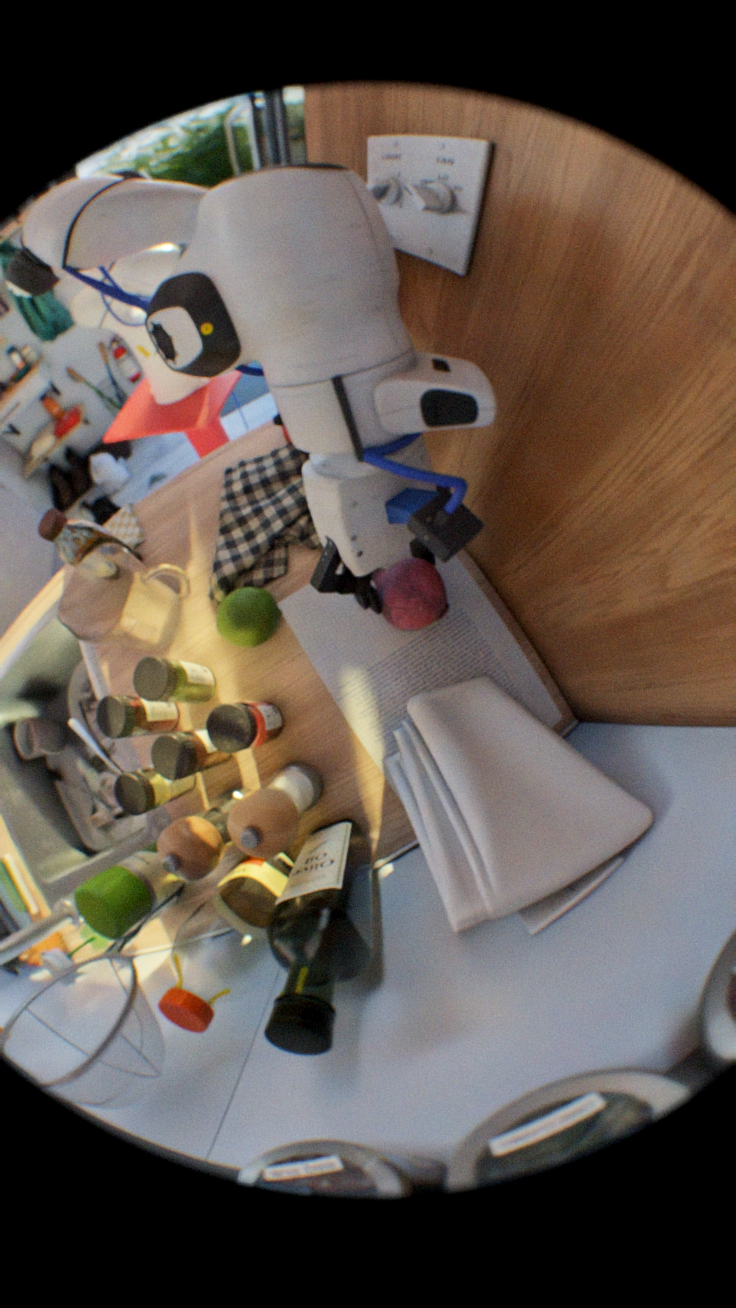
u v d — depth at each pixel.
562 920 0.127
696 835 0.107
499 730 0.264
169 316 0.107
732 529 0.101
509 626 0.381
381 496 0.224
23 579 0.876
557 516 0.230
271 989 0.172
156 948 0.291
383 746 0.357
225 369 0.155
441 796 0.226
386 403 0.149
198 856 0.199
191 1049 0.094
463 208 0.078
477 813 0.186
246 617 0.321
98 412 1.312
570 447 0.177
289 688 0.368
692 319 0.051
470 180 0.054
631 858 0.133
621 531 0.180
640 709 0.243
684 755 0.169
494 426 0.227
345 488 0.204
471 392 0.144
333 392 0.140
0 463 0.878
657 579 0.170
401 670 0.372
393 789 0.349
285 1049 0.073
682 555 0.142
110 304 0.284
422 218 0.101
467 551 0.400
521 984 0.099
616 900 0.114
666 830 0.129
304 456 0.408
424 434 0.319
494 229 0.085
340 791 0.348
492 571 0.373
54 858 0.367
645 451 0.128
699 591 0.140
